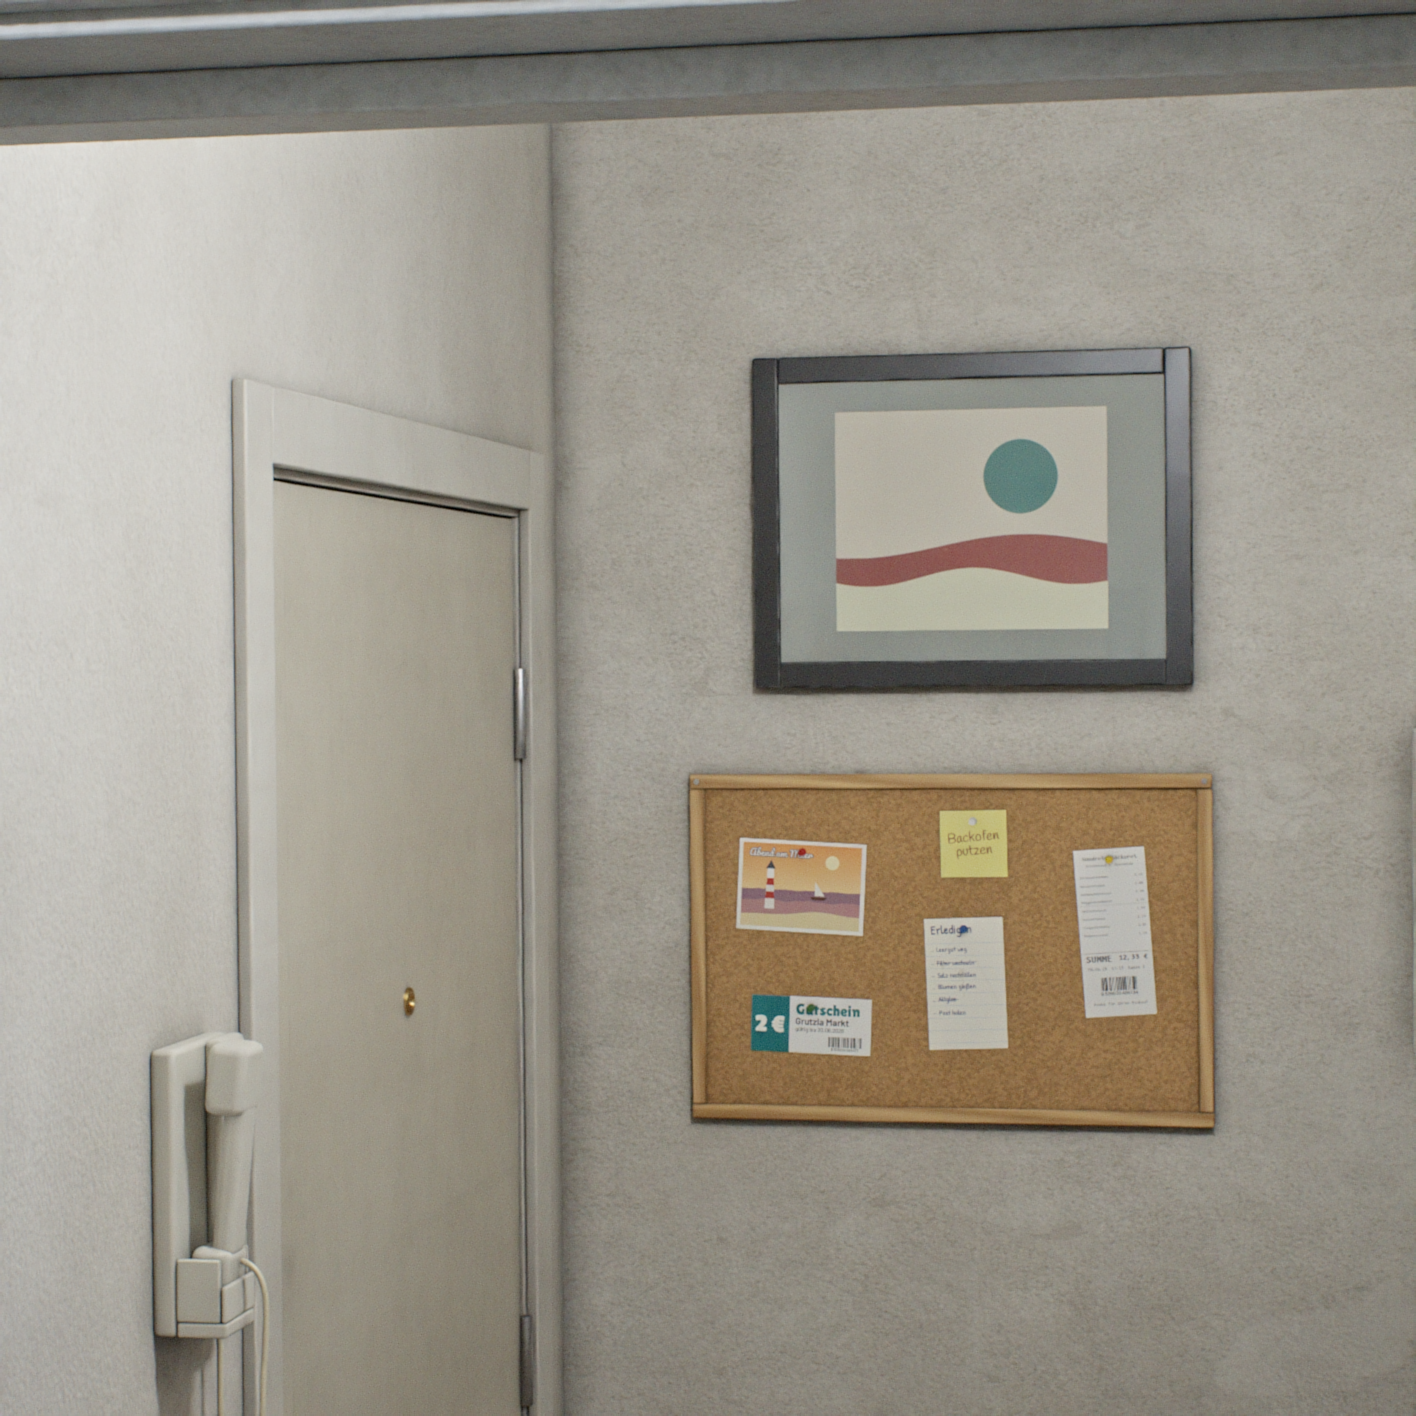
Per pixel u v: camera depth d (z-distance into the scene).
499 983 3.479
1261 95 3.568
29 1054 2.206
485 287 3.423
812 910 3.668
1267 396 3.572
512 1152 3.530
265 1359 2.453
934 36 0.729
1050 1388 3.637
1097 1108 3.611
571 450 3.726
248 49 0.740
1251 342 3.575
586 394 3.721
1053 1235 3.633
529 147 3.617
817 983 3.670
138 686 2.413
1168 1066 3.595
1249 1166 3.590
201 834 2.546
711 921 3.692
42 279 2.237
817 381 3.645
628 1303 3.729
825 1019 3.668
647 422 3.708
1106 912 3.605
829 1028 3.667
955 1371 3.657
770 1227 3.696
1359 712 3.559
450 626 3.293
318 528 2.862
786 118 3.671
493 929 3.456
